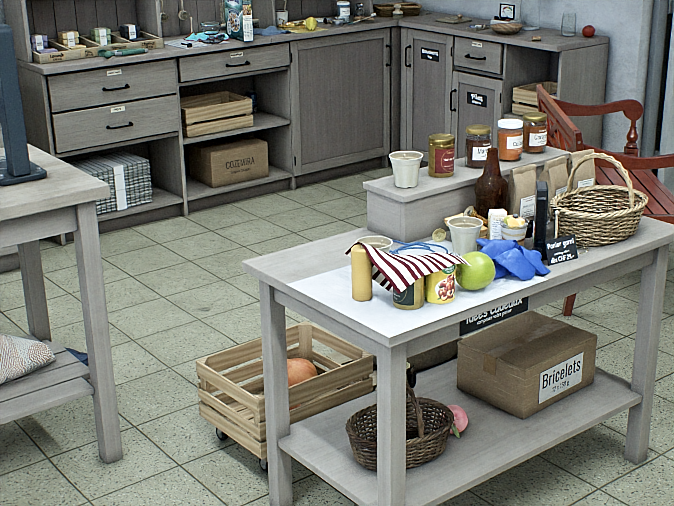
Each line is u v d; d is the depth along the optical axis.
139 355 3.878
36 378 3.163
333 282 2.545
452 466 2.701
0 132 4.449
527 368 2.871
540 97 4.634
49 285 4.541
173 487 3.053
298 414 3.060
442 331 2.420
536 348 2.987
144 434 3.340
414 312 2.368
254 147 5.596
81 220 2.893
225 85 5.755
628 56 5.171
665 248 2.888
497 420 2.918
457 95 5.651
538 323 3.149
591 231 2.719
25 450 3.261
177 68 5.135
